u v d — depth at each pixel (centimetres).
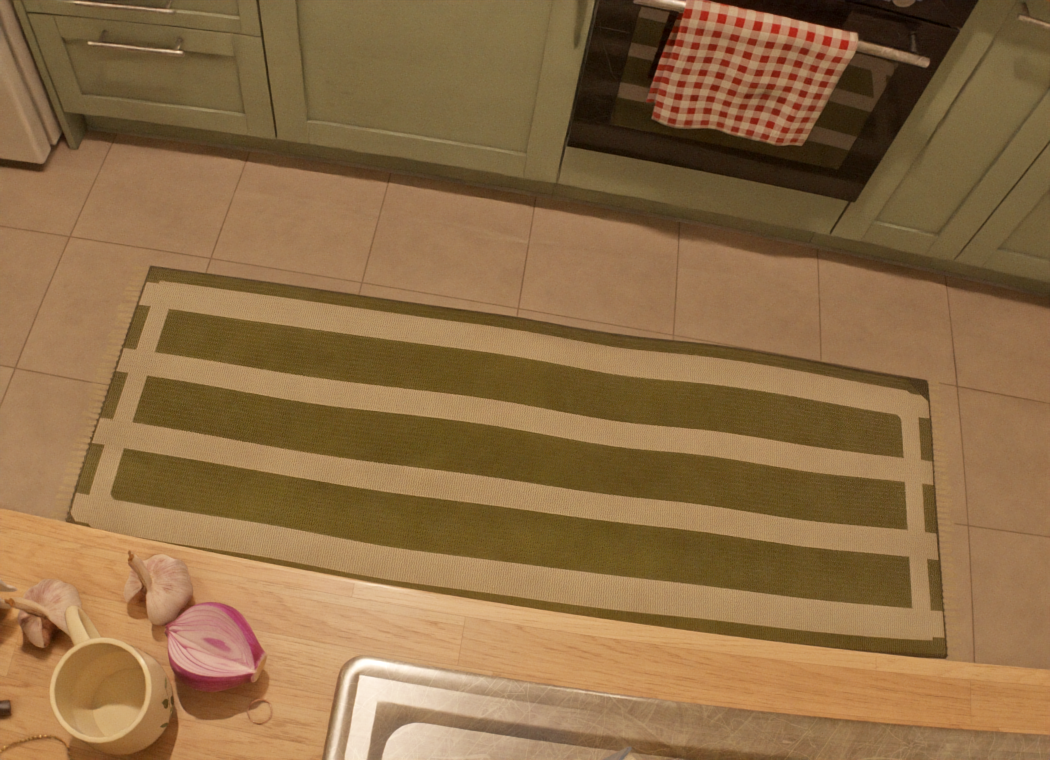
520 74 174.9
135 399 181.4
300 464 179.1
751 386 197.1
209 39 174.3
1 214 198.5
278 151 212.0
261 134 197.5
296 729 73.0
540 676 77.2
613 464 185.8
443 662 76.9
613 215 214.5
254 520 173.0
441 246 205.7
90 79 188.3
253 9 166.6
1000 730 78.2
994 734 77.6
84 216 200.3
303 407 184.5
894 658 80.6
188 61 181.2
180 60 181.1
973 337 210.1
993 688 80.0
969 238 195.1
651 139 180.9
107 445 176.4
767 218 200.3
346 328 193.6
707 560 178.5
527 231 209.9
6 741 69.5
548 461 184.7
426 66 176.0
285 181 209.8
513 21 163.7
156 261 196.8
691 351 199.5
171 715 69.2
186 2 167.3
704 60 152.6
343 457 180.7
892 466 191.8
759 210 198.4
